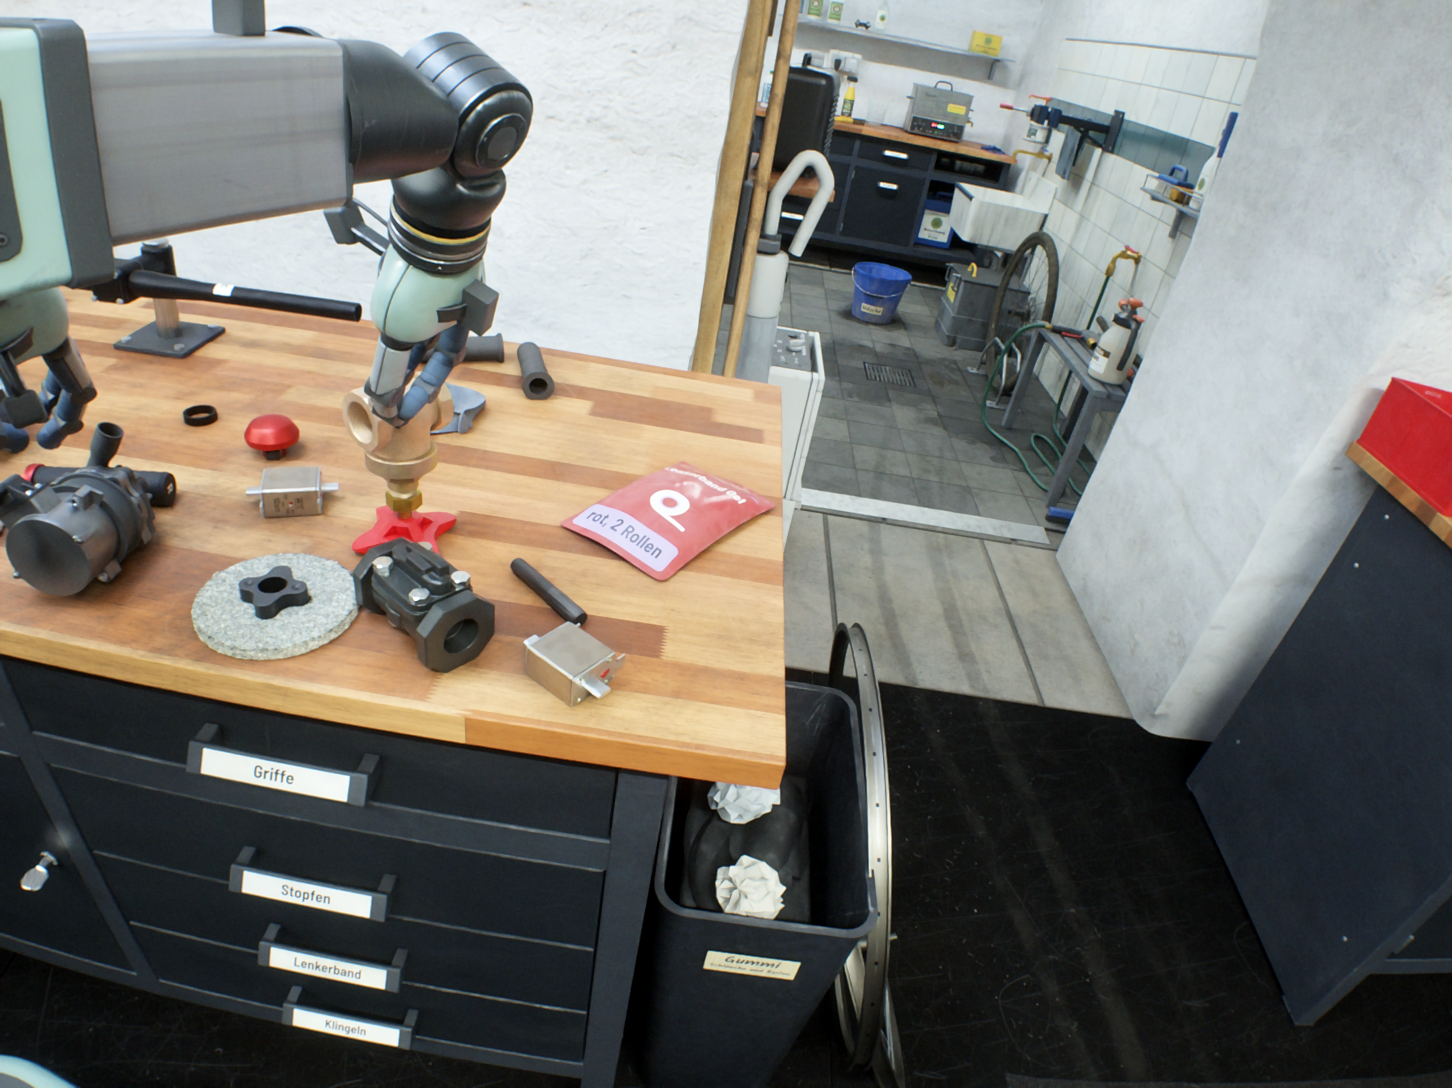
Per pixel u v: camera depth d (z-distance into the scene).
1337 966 1.255
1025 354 4.159
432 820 0.701
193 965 0.896
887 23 4.841
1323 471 1.523
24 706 0.666
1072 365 2.759
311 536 0.728
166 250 0.950
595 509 0.807
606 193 1.311
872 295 4.164
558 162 1.279
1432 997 1.380
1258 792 1.554
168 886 0.803
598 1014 0.870
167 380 0.930
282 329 1.096
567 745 0.593
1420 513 1.244
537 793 0.673
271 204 0.323
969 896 1.487
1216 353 1.863
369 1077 1.077
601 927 0.773
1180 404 1.990
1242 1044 1.286
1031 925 1.450
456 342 0.590
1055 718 1.933
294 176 0.327
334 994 0.899
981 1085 1.194
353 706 0.585
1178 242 2.805
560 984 0.842
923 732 1.830
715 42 1.131
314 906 0.723
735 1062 1.042
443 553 0.737
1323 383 1.485
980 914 1.457
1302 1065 1.257
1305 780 1.432
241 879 0.721
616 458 0.932
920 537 2.542
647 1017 1.010
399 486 0.702
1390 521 1.331
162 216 0.285
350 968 0.798
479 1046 0.941
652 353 1.491
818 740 1.175
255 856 0.744
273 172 0.318
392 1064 1.098
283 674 0.587
